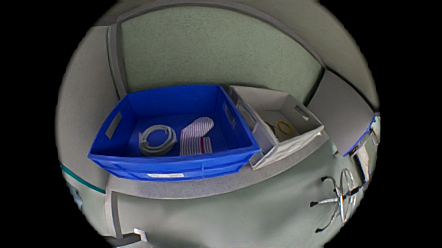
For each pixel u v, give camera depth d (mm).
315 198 297
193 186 224
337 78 297
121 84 274
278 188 403
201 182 236
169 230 205
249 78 503
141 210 234
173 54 325
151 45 254
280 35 297
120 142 217
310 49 287
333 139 430
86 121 124
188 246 157
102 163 108
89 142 134
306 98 741
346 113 284
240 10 174
